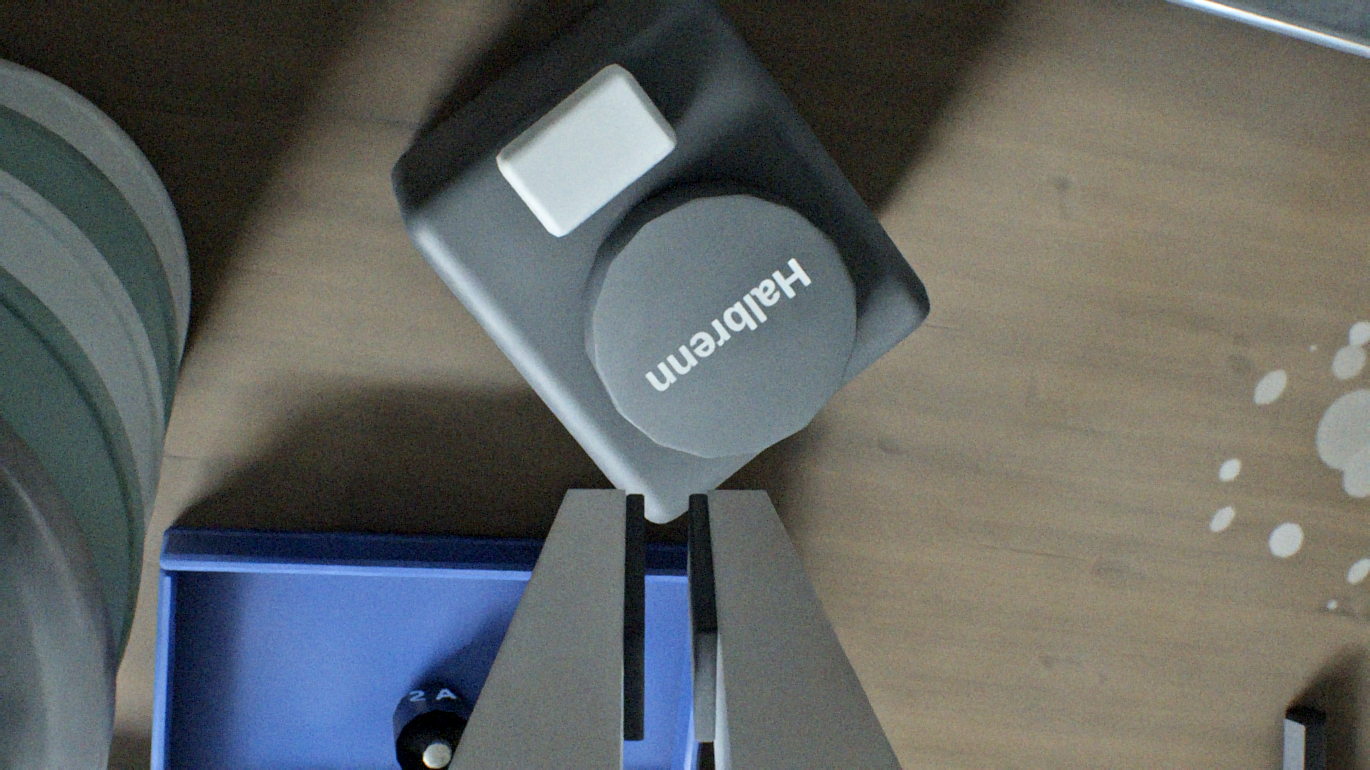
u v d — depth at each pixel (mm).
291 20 336
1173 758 412
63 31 330
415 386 358
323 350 353
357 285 351
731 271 299
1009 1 360
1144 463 392
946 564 389
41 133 288
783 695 165
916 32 359
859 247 315
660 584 374
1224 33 370
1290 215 383
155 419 258
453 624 368
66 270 243
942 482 384
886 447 380
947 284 373
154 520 356
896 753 399
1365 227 387
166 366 292
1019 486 388
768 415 306
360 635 365
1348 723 418
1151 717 408
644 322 298
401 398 358
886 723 396
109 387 231
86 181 288
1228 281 384
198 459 354
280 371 353
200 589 357
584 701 164
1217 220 380
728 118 305
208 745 365
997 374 380
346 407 357
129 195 309
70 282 241
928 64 361
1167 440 391
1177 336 386
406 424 360
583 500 208
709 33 301
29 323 212
